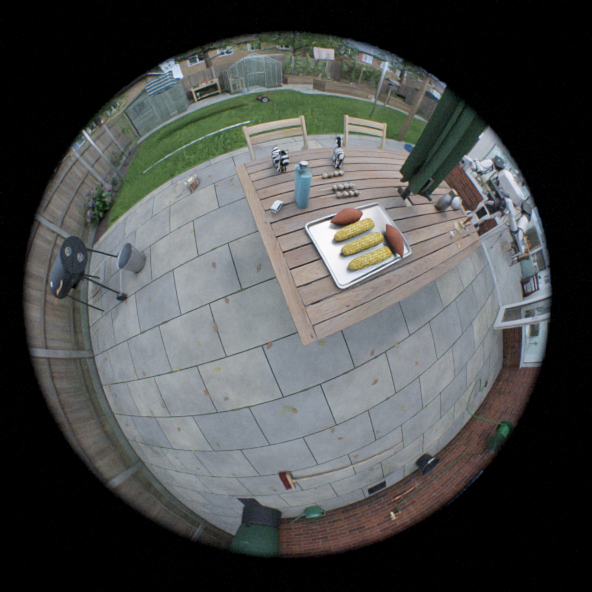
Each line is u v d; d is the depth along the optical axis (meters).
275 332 1.260
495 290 1.283
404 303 1.284
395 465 0.935
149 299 1.312
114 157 1.559
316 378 1.194
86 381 0.835
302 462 1.030
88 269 1.410
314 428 1.109
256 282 1.328
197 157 1.620
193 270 1.356
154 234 1.446
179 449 1.021
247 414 1.139
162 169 1.656
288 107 1.962
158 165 1.737
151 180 1.659
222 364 1.217
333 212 0.615
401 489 0.649
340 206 0.621
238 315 1.285
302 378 1.196
